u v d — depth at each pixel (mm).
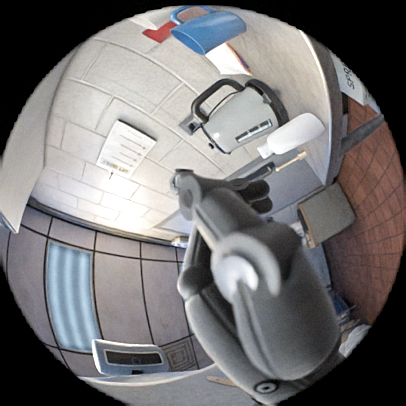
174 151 635
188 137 577
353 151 487
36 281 320
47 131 220
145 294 1293
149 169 702
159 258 1721
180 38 69
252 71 169
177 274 1812
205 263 50
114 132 433
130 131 459
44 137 221
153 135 527
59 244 742
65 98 165
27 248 352
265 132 288
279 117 232
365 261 566
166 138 558
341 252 1488
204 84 352
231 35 51
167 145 594
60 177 499
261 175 897
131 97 334
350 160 600
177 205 1072
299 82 84
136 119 431
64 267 702
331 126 95
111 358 97
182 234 1628
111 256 1211
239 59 146
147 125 473
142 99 359
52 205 655
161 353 199
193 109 277
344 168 779
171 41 152
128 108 373
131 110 386
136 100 354
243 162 773
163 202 1003
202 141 610
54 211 725
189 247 59
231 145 327
